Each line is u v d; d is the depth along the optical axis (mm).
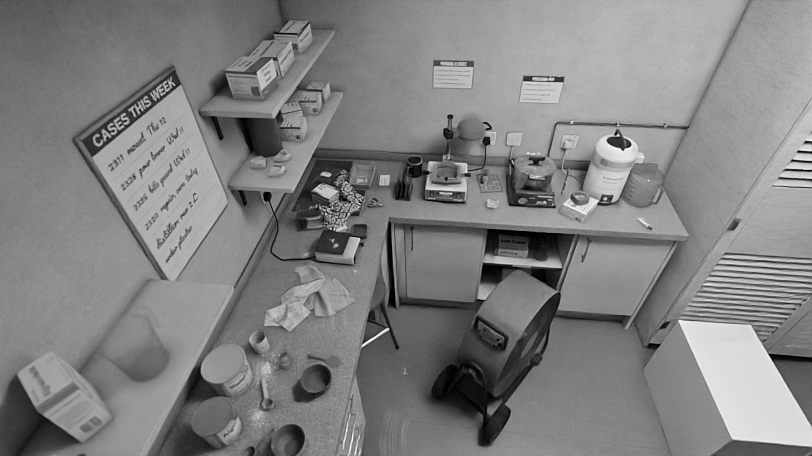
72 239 1033
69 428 903
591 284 2484
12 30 864
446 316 2841
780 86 1650
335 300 1844
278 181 1743
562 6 1968
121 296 1202
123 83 1160
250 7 1828
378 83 2333
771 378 1933
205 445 1408
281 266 2005
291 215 2282
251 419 1469
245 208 1898
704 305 2279
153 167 1281
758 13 1799
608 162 2114
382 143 2594
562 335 2713
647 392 2422
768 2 1744
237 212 1829
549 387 2456
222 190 1677
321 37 2053
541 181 2226
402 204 2333
